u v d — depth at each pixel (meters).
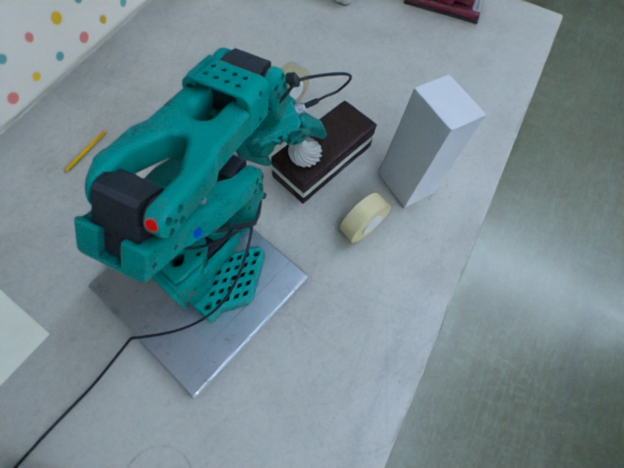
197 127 0.255
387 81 0.559
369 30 0.600
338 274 0.441
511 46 0.596
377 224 0.446
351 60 0.573
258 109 0.281
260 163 0.436
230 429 0.375
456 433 1.196
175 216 0.224
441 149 0.380
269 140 0.364
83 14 0.483
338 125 0.473
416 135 0.399
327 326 0.417
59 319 0.411
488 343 1.309
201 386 0.379
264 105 0.288
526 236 1.473
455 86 0.379
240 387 0.390
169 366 0.385
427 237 0.463
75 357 0.397
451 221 0.472
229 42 0.580
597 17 1.988
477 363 1.282
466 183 0.494
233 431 0.374
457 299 1.367
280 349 0.406
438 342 1.306
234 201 0.296
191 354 0.390
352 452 0.370
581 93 1.773
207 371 0.384
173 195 0.222
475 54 0.586
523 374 1.272
